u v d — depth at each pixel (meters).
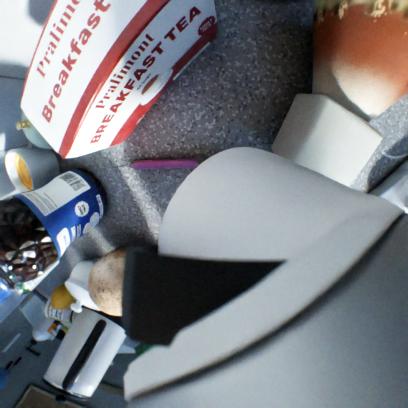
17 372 0.588
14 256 0.074
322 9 0.055
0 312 0.270
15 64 0.084
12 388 0.509
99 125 0.092
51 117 0.073
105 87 0.068
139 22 0.050
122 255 0.167
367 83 0.058
